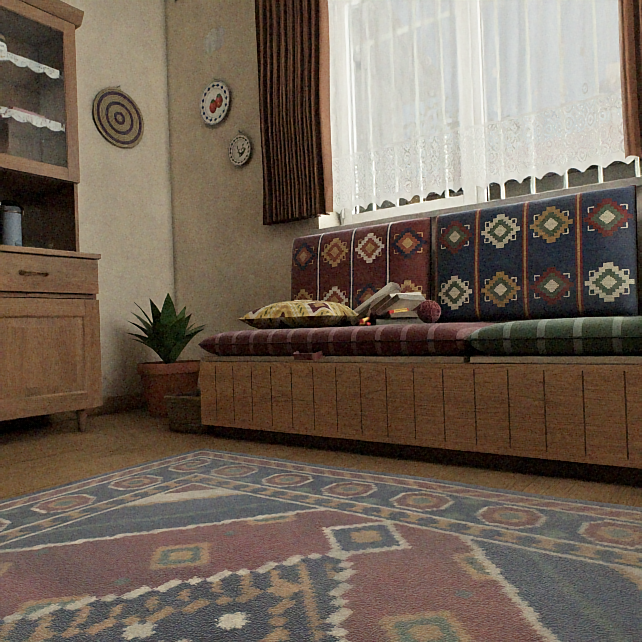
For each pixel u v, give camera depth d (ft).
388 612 2.663
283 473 5.306
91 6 9.976
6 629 2.631
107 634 2.558
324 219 9.292
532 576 2.980
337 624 2.575
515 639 2.395
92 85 9.939
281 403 6.601
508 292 6.770
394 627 2.528
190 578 3.116
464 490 4.555
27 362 7.424
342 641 2.434
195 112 10.820
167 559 3.386
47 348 7.648
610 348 4.581
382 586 2.931
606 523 3.709
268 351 6.718
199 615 2.704
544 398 4.878
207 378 7.321
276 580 3.054
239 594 2.907
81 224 9.679
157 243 10.959
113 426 8.512
